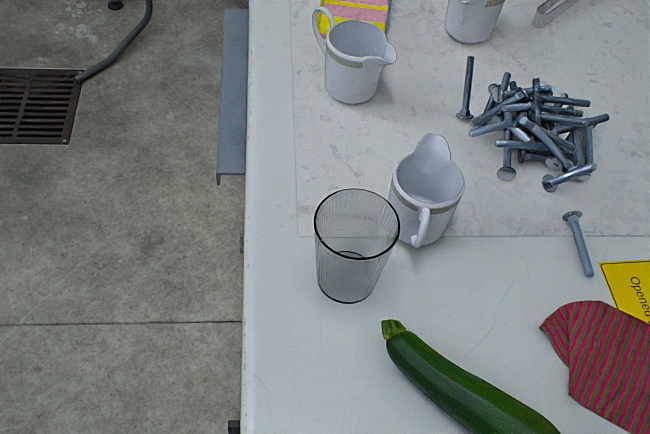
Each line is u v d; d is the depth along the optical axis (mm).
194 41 2187
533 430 575
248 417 619
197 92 2055
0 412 1454
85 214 1766
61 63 2082
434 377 615
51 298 1619
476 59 928
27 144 1887
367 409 630
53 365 1524
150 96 2030
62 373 1514
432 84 892
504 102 829
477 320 694
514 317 699
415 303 700
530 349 679
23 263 1668
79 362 1532
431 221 690
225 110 855
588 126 849
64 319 1590
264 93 860
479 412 594
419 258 733
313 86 873
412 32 951
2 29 2150
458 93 886
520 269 734
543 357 675
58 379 1506
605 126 872
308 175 786
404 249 738
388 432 619
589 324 687
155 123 1969
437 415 632
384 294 703
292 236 736
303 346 662
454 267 729
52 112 1976
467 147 831
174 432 1458
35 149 1879
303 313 683
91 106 1988
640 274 742
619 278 737
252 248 725
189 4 2293
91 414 1467
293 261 718
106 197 1803
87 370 1523
